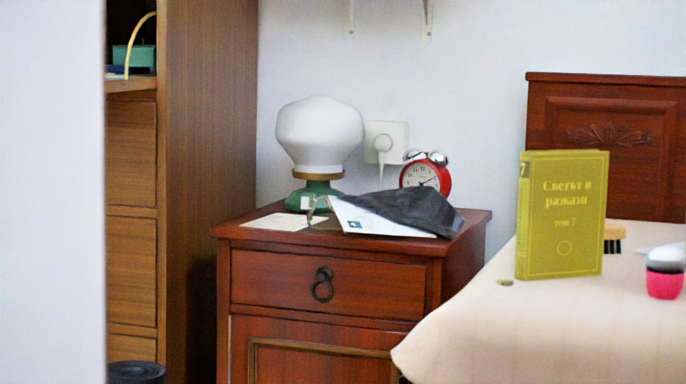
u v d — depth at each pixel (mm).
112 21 2141
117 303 1926
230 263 1862
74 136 816
